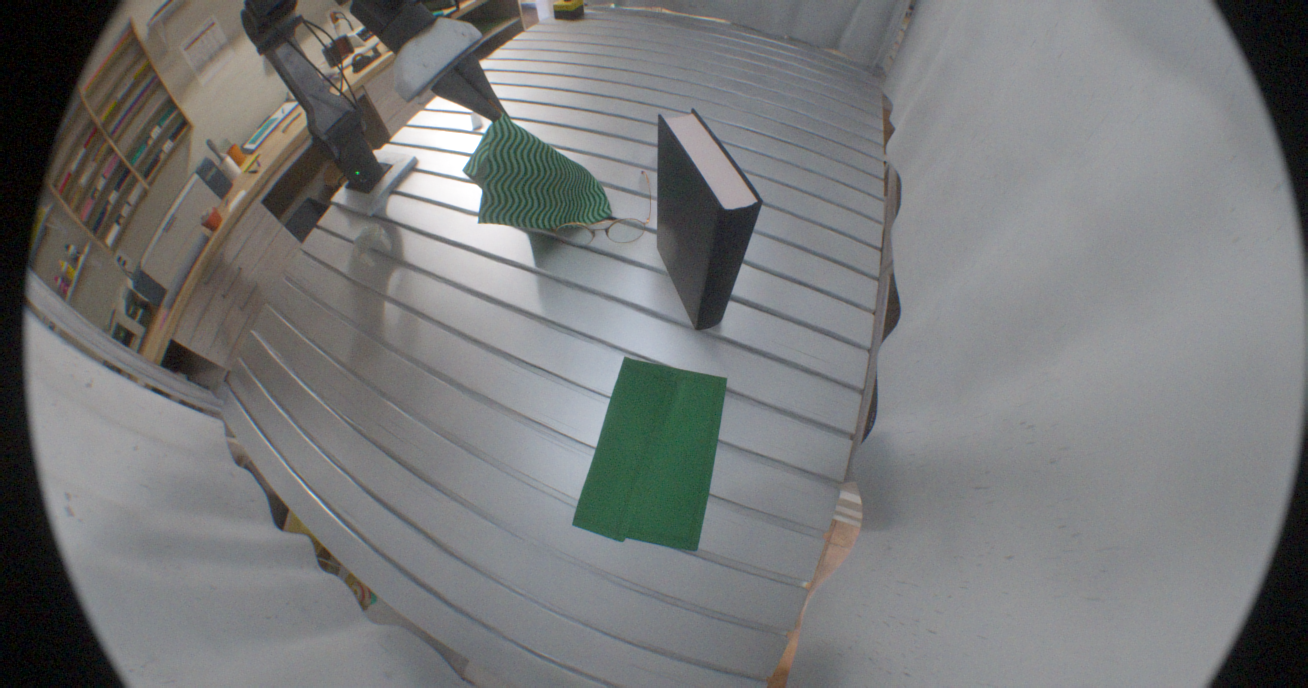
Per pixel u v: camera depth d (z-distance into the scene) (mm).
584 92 680
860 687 189
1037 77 190
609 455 400
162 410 224
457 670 376
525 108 655
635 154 594
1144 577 52
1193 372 53
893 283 718
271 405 397
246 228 809
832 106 693
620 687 309
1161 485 62
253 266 894
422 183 571
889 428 376
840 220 552
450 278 491
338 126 420
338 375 426
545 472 395
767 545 370
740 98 679
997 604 142
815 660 271
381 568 331
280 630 168
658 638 327
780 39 833
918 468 281
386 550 341
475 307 473
